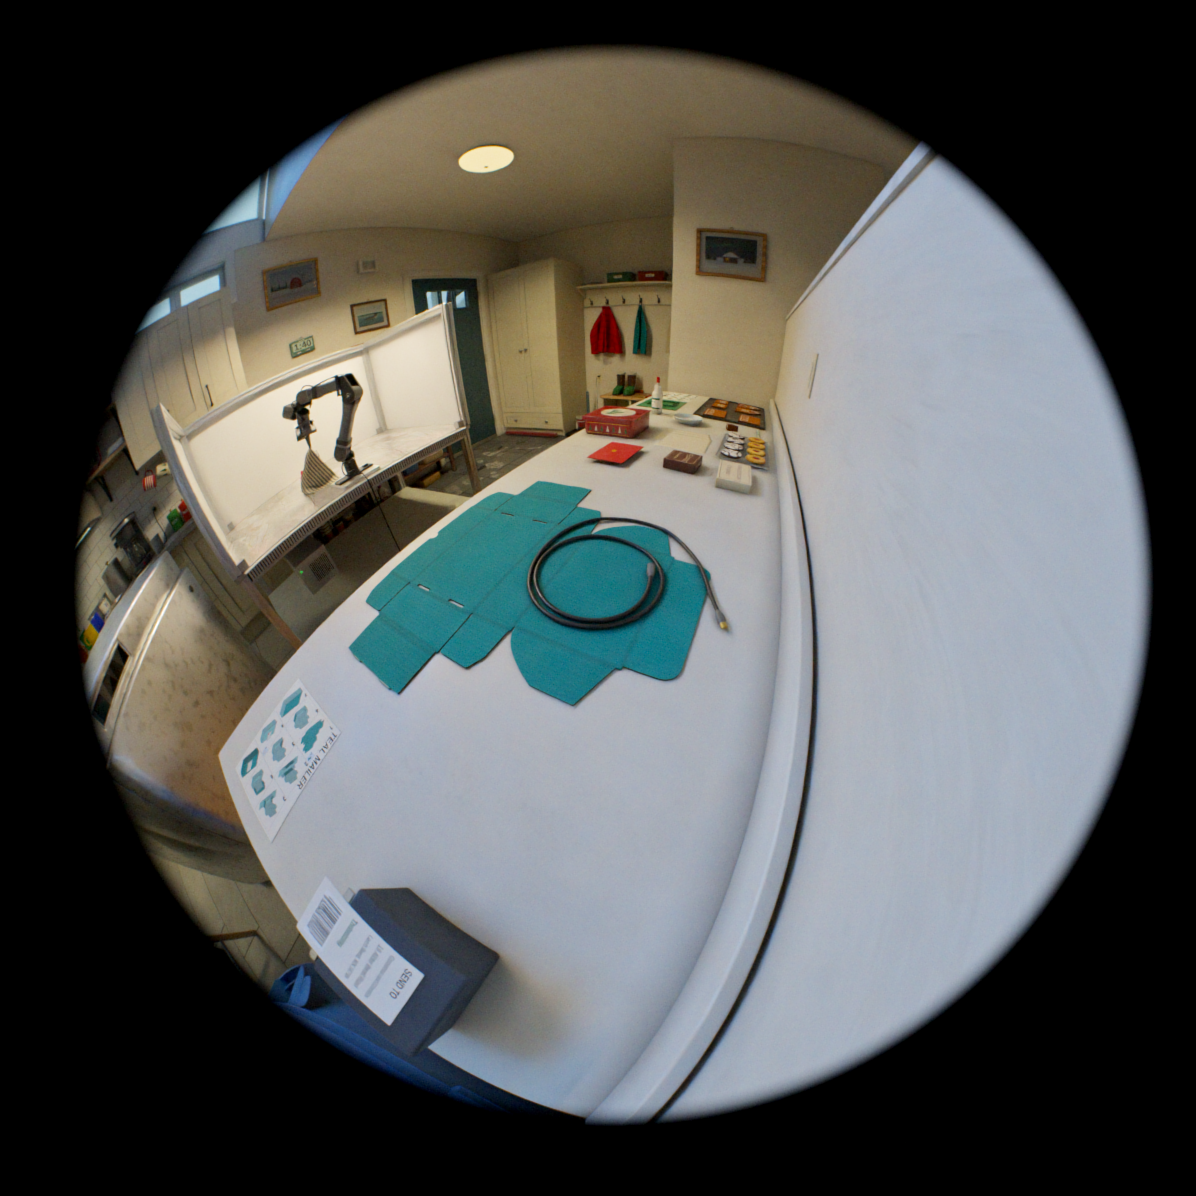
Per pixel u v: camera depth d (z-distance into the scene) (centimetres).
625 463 79.6
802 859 14.4
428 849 19.6
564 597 43.7
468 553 51.4
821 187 48.1
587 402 334.6
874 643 18.2
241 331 57.7
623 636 38.7
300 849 14.7
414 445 124.2
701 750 28.3
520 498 65.4
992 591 7.4
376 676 33.3
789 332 104.3
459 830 21.6
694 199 83.3
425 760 26.4
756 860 16.6
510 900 17.2
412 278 155.3
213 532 43.8
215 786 22.7
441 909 15.3
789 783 19.2
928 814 6.8
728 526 57.5
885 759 12.0
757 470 79.5
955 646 9.4
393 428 167.6
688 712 31.5
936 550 12.5
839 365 34.6
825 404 43.0
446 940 11.4
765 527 57.7
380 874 16.3
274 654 112.9
